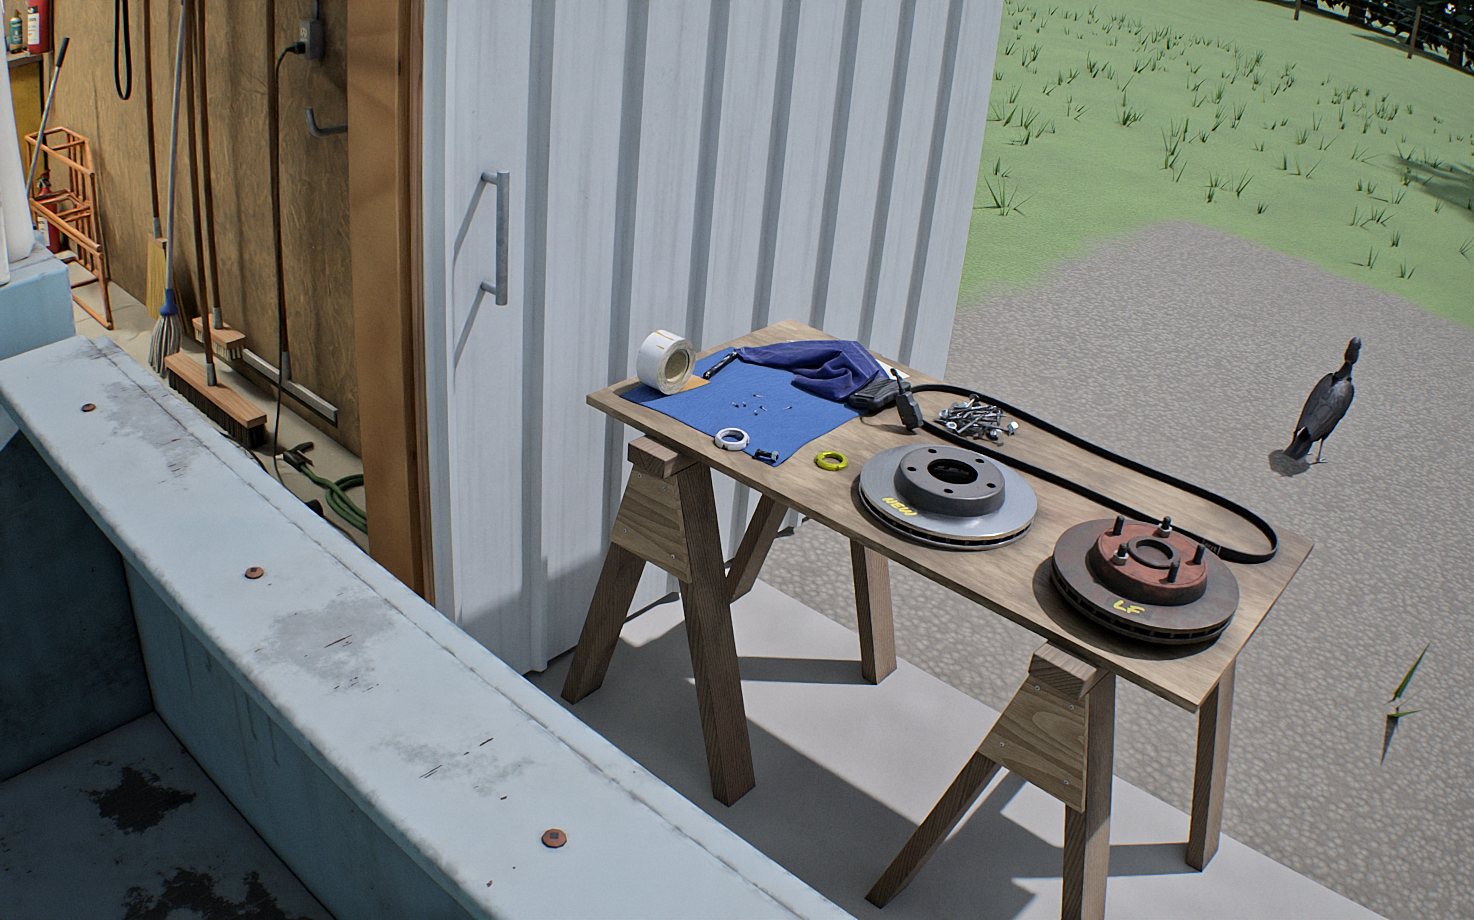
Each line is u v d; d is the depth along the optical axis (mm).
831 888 2167
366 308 2182
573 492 2508
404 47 1889
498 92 1952
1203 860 2219
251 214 3452
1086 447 2200
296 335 3470
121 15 3781
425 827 628
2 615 1125
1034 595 1760
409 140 1975
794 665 2757
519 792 660
